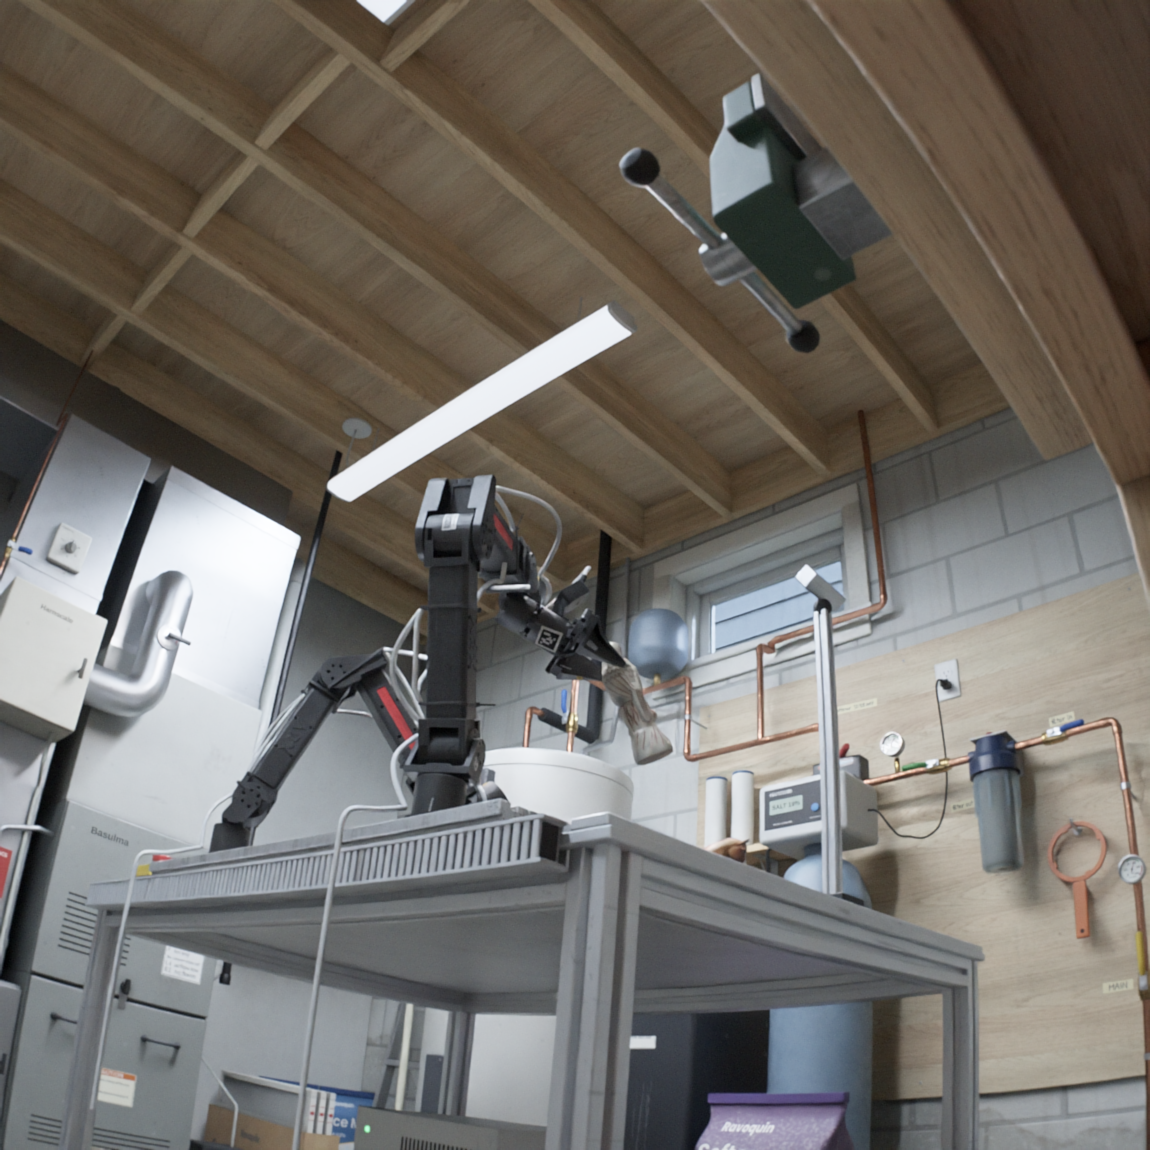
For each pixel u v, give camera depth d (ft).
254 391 9.654
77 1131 4.280
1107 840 6.446
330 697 5.103
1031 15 1.031
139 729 8.060
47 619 7.221
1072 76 1.098
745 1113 5.964
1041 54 1.079
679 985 5.390
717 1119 6.077
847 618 9.088
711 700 10.109
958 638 8.239
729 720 9.736
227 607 9.268
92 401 9.198
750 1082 6.931
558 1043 2.393
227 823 4.562
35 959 6.518
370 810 3.268
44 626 7.182
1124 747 6.668
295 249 8.709
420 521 3.841
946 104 0.905
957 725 7.875
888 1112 6.689
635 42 6.621
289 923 3.612
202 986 7.567
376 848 3.126
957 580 8.571
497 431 10.344
